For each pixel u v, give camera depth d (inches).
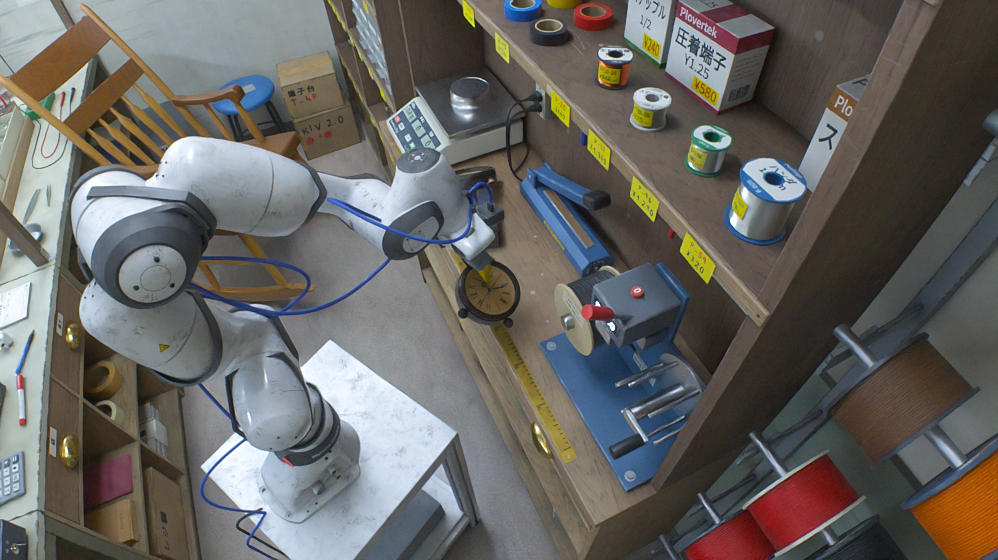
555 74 29.83
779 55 25.31
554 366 42.82
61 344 50.57
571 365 42.81
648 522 47.83
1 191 59.17
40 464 40.33
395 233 29.62
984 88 14.10
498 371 61.85
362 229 34.30
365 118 109.82
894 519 28.31
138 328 23.67
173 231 21.16
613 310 31.31
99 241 19.99
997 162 12.56
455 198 34.82
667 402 33.51
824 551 24.78
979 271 19.75
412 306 86.48
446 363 79.81
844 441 30.55
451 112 57.63
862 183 14.81
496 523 65.43
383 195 34.07
